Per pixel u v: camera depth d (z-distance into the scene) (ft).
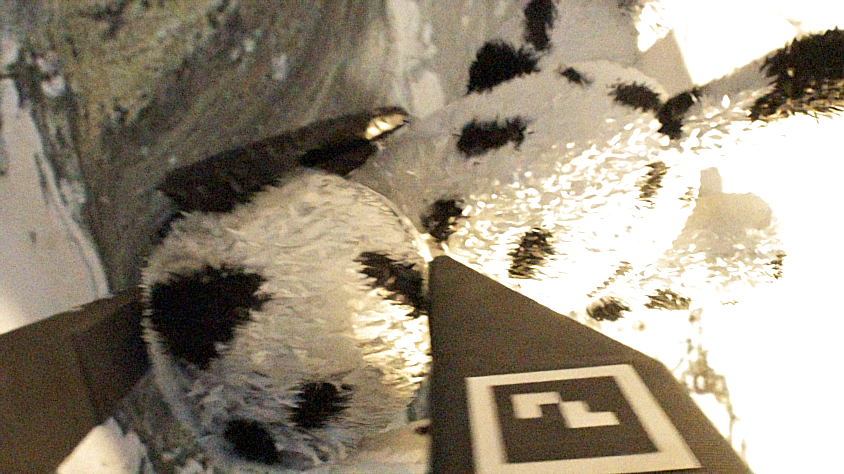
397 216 0.455
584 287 0.518
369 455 0.411
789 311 0.700
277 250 0.371
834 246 0.686
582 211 0.474
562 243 0.483
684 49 0.669
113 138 0.727
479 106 0.515
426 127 0.538
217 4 0.697
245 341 0.351
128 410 0.775
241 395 0.358
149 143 0.725
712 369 0.716
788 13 0.656
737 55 0.666
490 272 0.493
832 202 0.680
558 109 0.488
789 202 0.683
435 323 0.289
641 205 0.487
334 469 0.396
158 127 0.722
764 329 0.705
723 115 0.465
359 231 0.396
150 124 0.722
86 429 0.352
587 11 0.544
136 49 0.711
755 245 0.560
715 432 0.172
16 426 0.296
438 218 0.488
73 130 0.730
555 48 0.548
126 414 0.776
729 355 0.712
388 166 0.529
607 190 0.473
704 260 0.573
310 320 0.356
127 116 0.723
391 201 0.476
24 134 0.734
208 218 0.384
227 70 0.707
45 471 0.314
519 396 0.198
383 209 0.441
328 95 0.703
